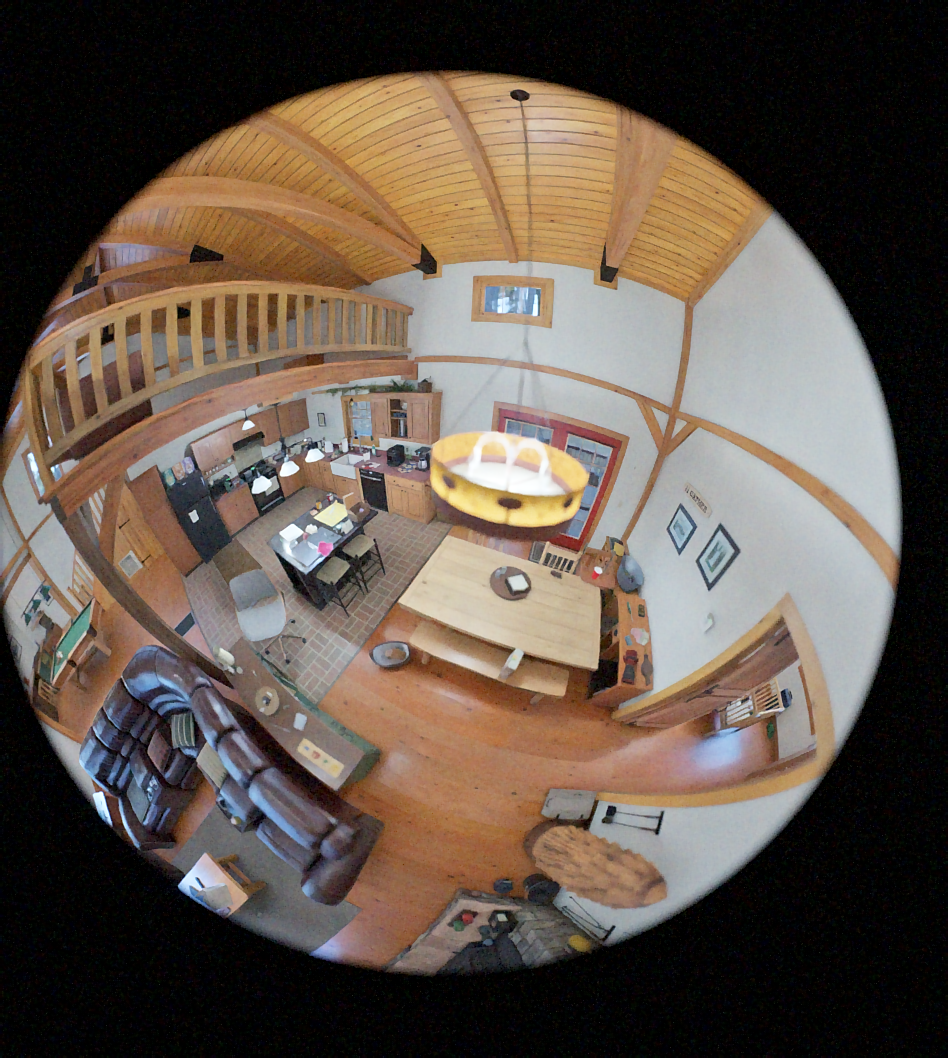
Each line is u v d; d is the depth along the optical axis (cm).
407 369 305.6
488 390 294.6
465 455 167.4
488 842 58.4
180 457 221.4
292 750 79.7
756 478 58.7
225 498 309.2
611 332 171.8
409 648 218.2
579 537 355.0
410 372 315.0
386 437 373.2
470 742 150.1
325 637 231.0
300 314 126.4
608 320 163.6
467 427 340.9
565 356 221.5
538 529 103.3
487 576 227.7
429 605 198.3
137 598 56.1
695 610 108.6
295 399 439.8
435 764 130.6
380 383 352.8
